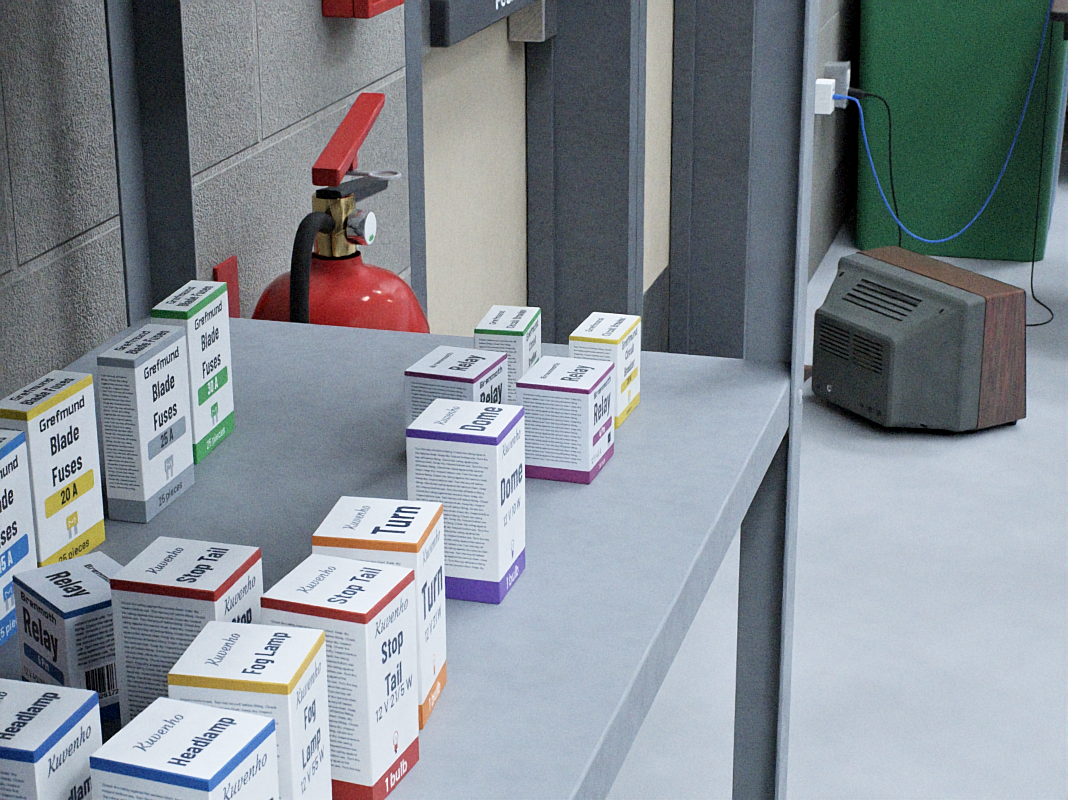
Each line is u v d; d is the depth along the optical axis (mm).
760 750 1427
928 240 4925
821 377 4100
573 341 1203
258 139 1708
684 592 1008
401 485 1130
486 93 2837
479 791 818
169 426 1096
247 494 1118
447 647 940
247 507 1101
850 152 5565
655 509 1095
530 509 1096
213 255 1642
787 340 1326
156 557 825
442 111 2659
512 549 997
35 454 987
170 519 1086
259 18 1688
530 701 890
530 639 947
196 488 1127
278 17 1726
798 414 1325
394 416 1236
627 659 928
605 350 1199
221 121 1634
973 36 5014
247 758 681
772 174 1294
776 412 1252
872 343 3941
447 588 988
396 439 1198
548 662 925
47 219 1379
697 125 4033
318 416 1237
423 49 2405
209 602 796
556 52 3003
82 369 1324
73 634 852
